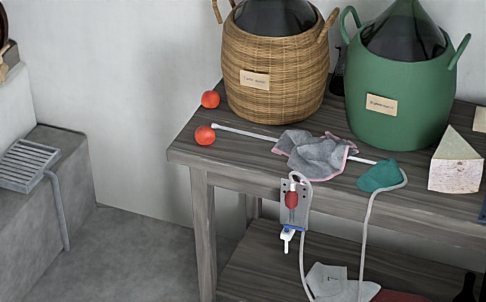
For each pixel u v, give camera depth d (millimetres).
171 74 3140
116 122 3372
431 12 2631
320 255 3068
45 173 3226
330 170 2440
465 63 2684
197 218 2733
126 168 3491
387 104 2408
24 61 3375
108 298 3241
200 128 2546
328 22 2461
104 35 3154
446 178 2361
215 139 2587
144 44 3109
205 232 2755
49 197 3261
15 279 3148
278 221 3345
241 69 2533
